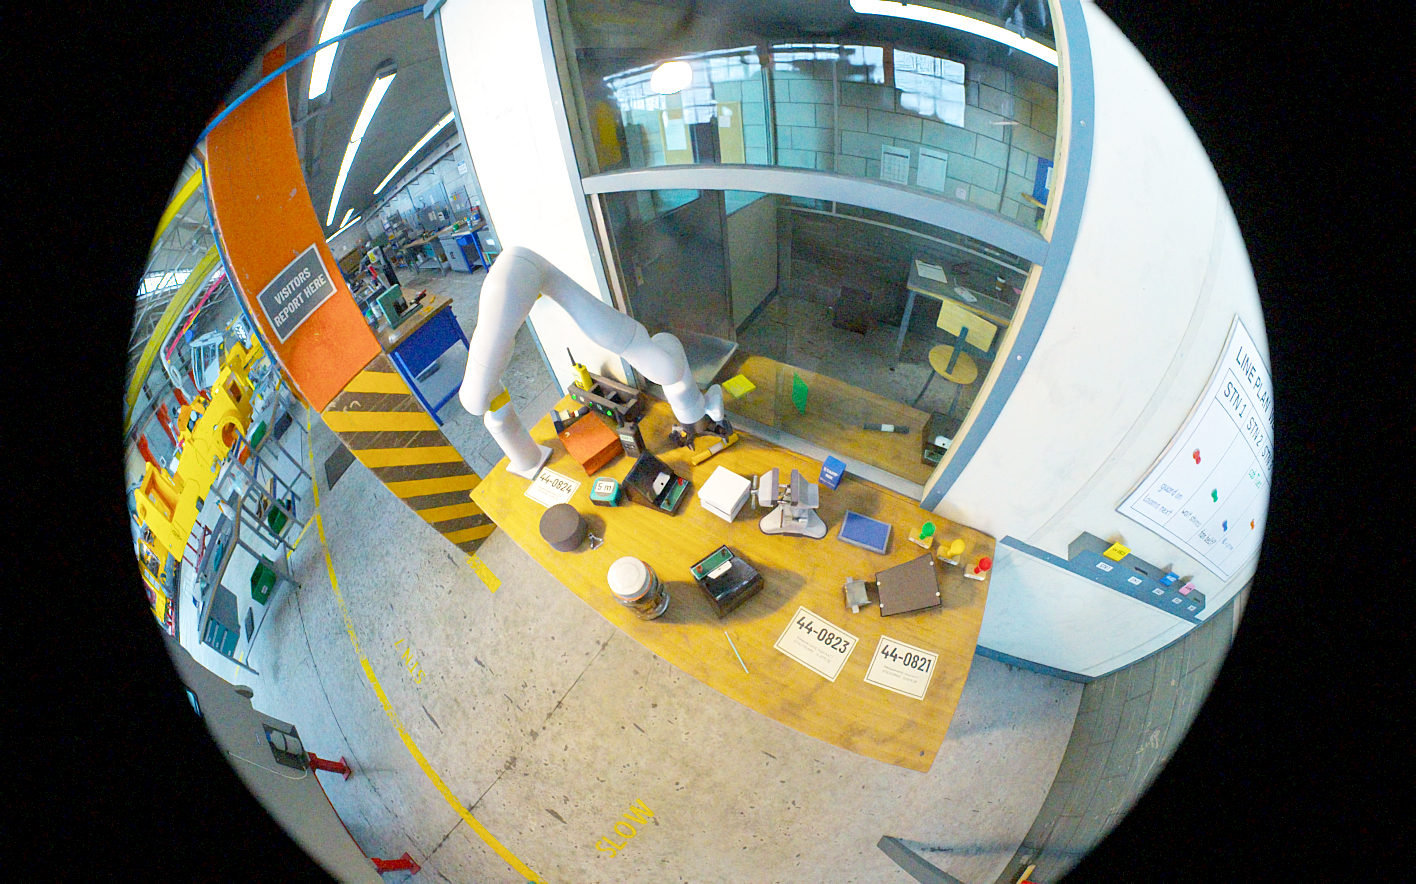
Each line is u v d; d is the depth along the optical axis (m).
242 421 2.364
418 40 0.683
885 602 0.624
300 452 2.489
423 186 5.160
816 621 0.652
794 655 0.612
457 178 4.454
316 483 2.353
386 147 2.555
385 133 1.994
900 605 0.599
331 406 0.905
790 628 0.651
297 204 0.482
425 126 2.747
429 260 6.781
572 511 0.829
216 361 3.463
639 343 0.611
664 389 0.735
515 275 0.451
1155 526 0.289
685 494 0.887
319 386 0.835
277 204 0.398
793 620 0.661
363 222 8.462
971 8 0.328
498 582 1.683
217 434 1.769
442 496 1.527
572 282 0.541
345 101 0.759
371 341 1.002
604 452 0.959
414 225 6.598
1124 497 0.355
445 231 4.834
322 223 4.273
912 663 0.547
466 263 5.171
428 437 1.381
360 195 4.690
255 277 0.434
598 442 0.965
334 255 8.669
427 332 2.264
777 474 0.719
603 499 0.871
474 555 1.800
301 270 0.616
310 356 0.767
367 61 0.532
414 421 1.293
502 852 0.626
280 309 0.585
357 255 8.489
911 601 0.589
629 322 0.599
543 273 0.508
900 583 0.627
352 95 0.760
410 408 1.258
